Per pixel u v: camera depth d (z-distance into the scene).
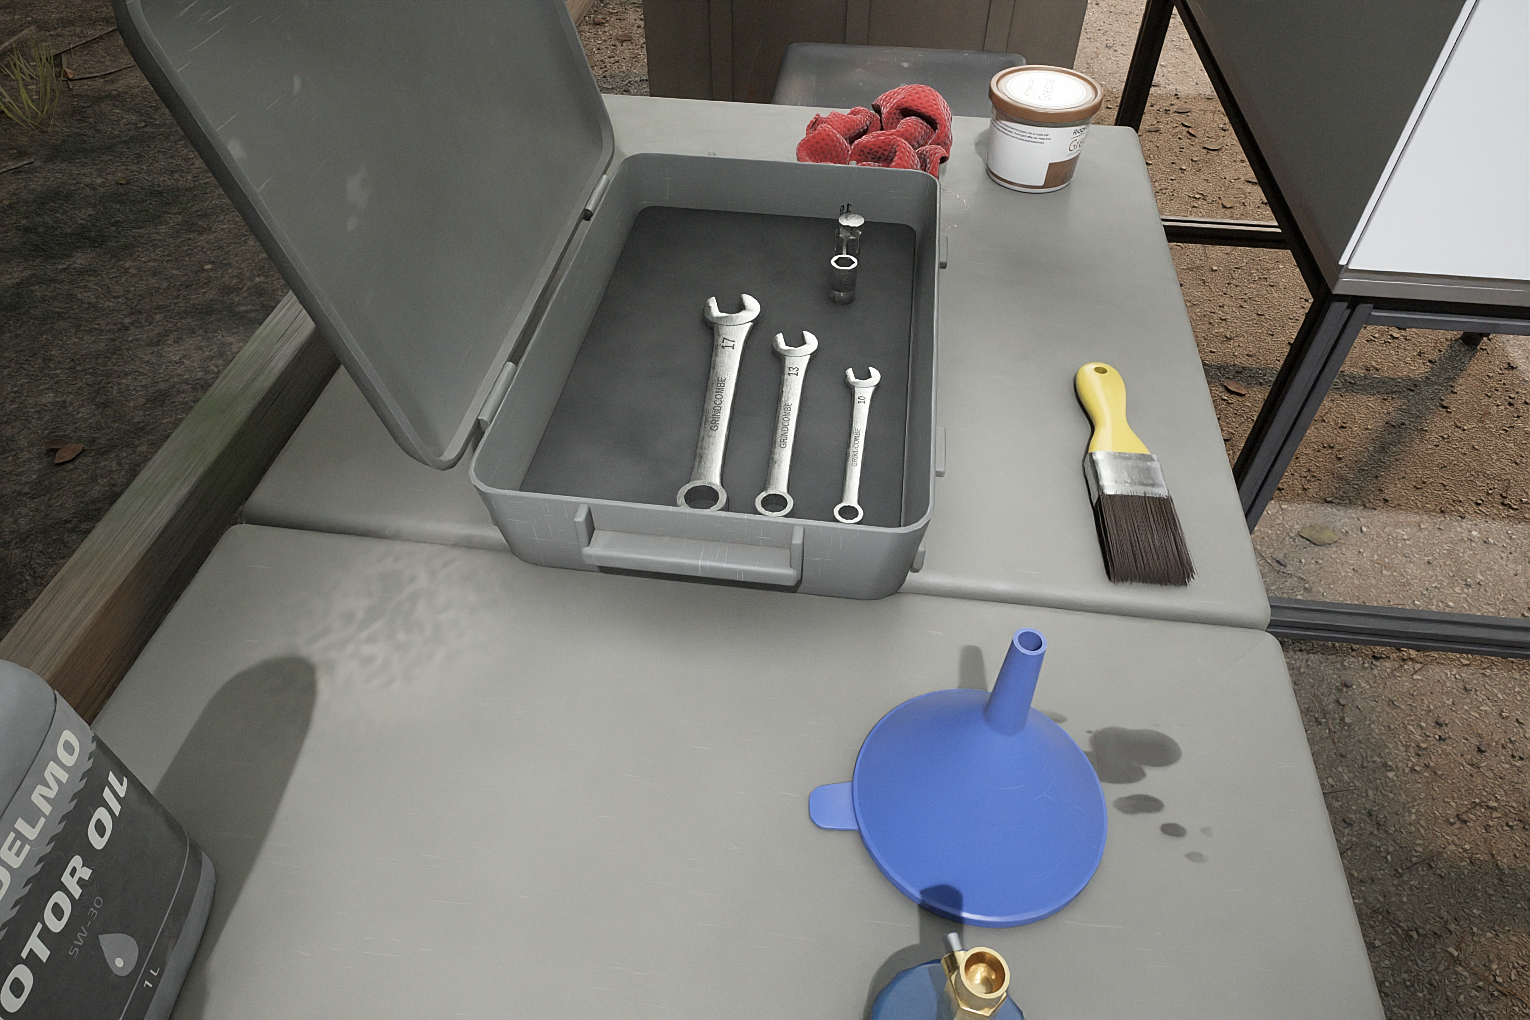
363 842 0.440
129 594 1.388
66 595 1.348
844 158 0.850
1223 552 0.562
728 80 1.801
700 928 0.414
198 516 1.518
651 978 0.400
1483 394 1.839
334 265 0.446
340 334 0.431
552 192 0.662
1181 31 3.052
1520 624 1.194
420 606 0.532
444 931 0.413
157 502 1.471
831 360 0.634
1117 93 2.739
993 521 0.578
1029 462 0.613
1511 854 1.221
